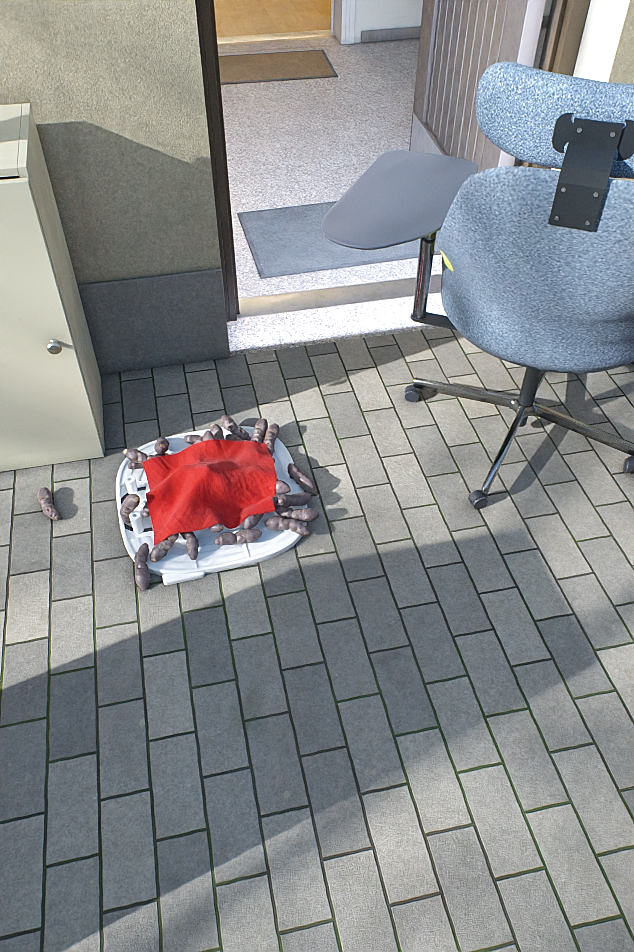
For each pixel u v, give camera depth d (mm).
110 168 2014
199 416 2308
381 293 2758
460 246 1660
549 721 1640
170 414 2314
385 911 1391
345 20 4474
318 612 1827
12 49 1784
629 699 1675
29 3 1730
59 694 1682
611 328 1750
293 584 1883
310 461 2176
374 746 1601
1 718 1645
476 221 1555
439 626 1801
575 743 1607
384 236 1816
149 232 2158
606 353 1834
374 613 1825
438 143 3157
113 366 2430
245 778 1555
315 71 4247
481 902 1402
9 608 1836
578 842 1473
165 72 1883
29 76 1828
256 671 1719
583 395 2375
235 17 4895
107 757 1585
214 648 1760
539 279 1623
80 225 2102
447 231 1649
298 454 2196
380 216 1882
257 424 2199
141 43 1829
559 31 2240
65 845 1469
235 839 1475
